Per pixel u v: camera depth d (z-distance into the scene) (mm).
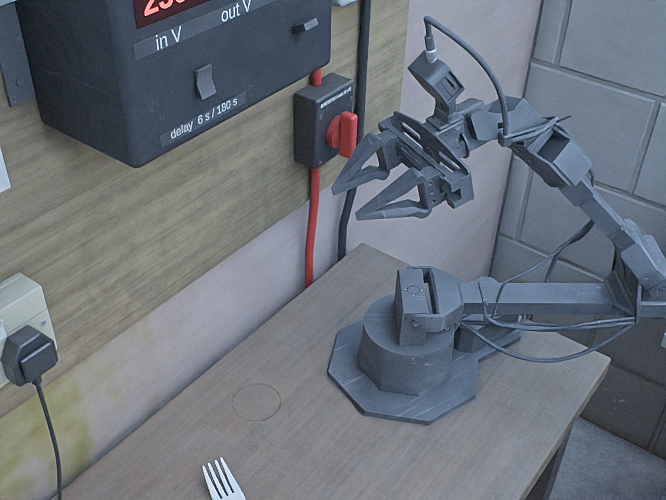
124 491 953
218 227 1026
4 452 887
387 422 1048
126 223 883
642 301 1004
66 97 685
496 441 1029
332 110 1063
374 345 1053
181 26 652
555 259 1084
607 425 2120
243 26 715
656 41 1555
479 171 1760
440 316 1005
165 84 664
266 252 1171
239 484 966
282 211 1136
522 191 1917
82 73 653
